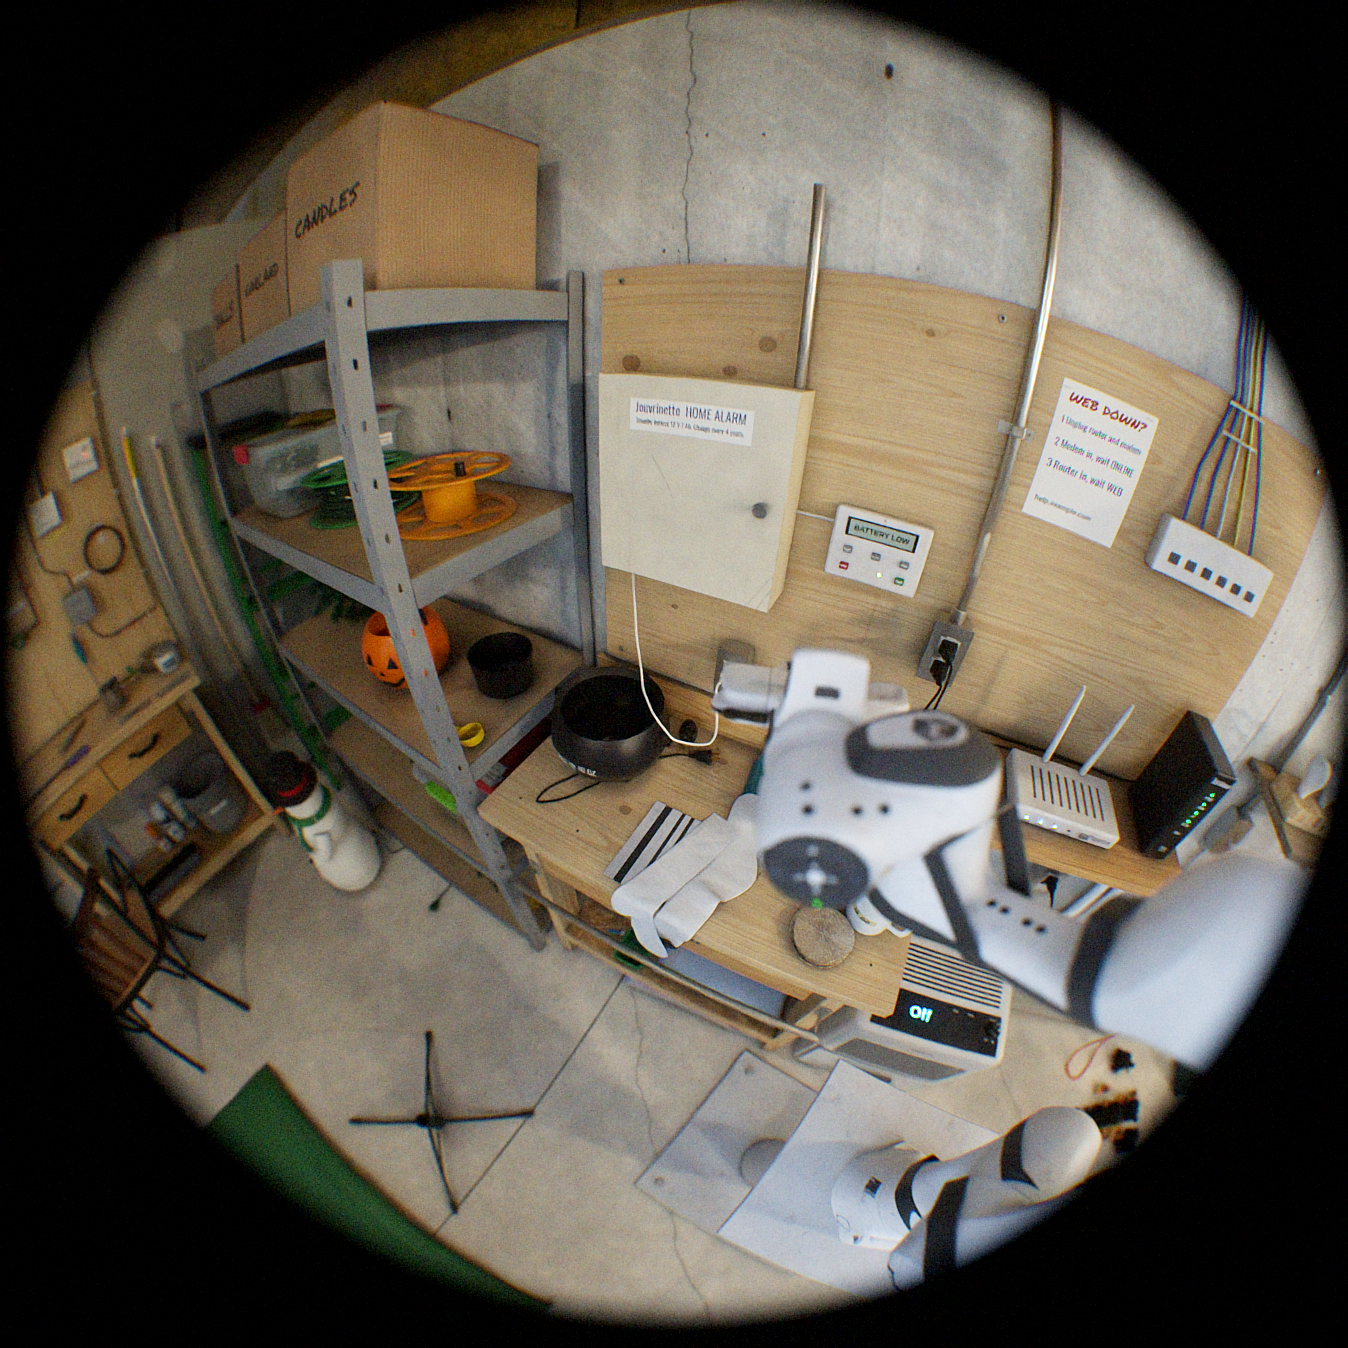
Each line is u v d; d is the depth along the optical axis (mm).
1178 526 413
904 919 310
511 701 1004
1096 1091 806
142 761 936
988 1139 415
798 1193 398
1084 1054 944
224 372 575
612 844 837
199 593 1249
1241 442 316
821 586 778
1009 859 292
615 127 494
